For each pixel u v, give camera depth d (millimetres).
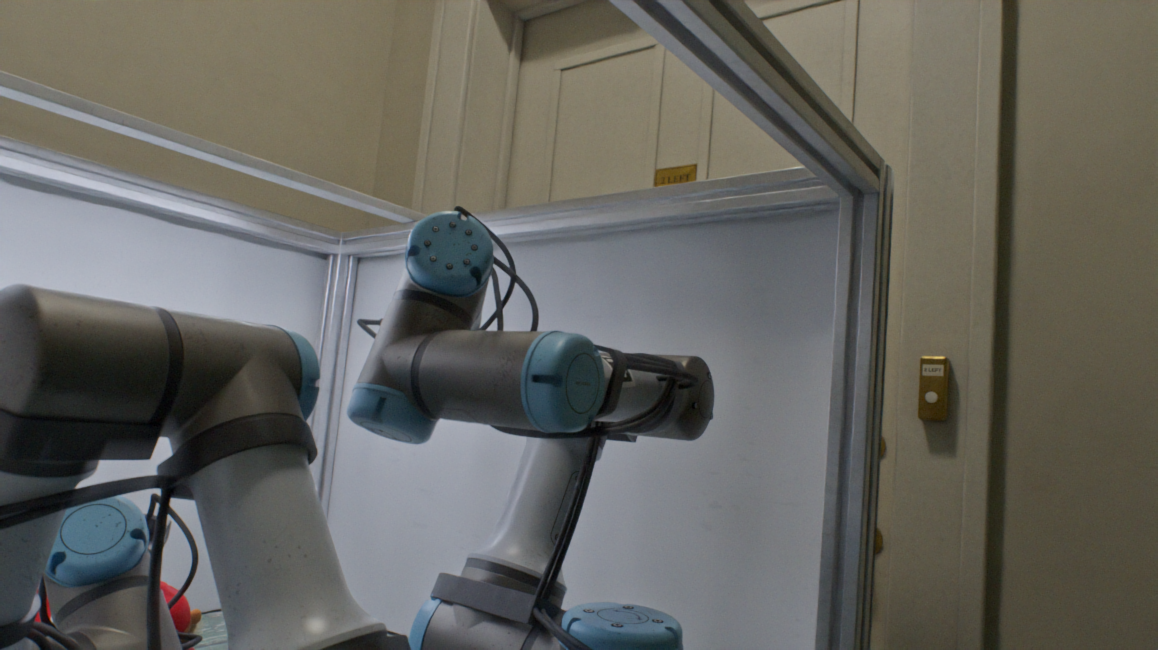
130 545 487
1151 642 768
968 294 903
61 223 1009
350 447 1282
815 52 1226
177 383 389
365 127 1652
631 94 1441
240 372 421
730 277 867
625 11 438
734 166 1287
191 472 396
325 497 1281
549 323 1040
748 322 848
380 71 1683
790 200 782
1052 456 843
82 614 466
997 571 859
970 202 916
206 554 1167
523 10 1613
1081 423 830
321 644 357
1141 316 811
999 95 906
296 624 365
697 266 895
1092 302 840
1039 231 881
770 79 516
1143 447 794
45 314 339
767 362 830
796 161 1220
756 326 842
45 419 343
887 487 1068
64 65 1172
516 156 1604
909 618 893
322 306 1311
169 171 1307
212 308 1170
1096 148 858
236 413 408
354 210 1631
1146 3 847
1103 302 834
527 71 1619
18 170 928
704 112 1331
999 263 902
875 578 1061
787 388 812
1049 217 877
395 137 1648
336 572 401
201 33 1350
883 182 735
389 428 495
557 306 1036
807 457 785
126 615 472
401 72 1668
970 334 890
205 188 1360
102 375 355
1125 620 783
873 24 1173
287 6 1490
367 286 1314
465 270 511
